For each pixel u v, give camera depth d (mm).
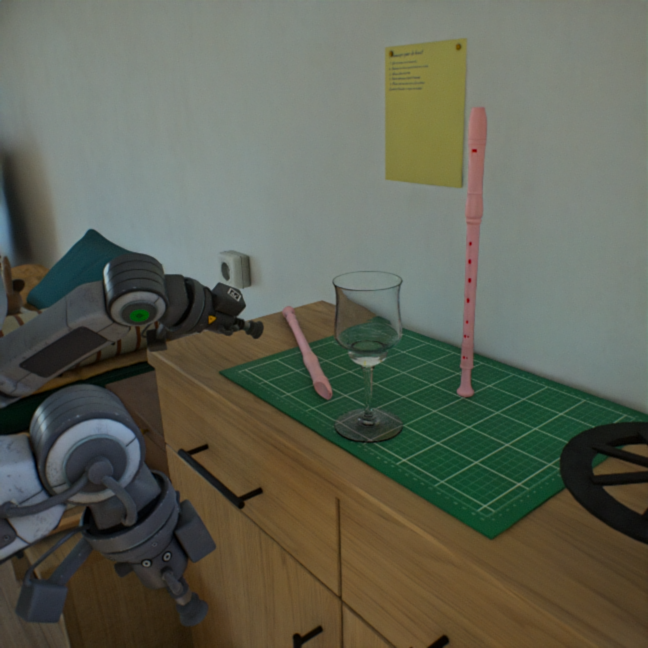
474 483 582
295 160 1133
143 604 1148
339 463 627
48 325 711
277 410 738
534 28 714
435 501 558
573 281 752
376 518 570
